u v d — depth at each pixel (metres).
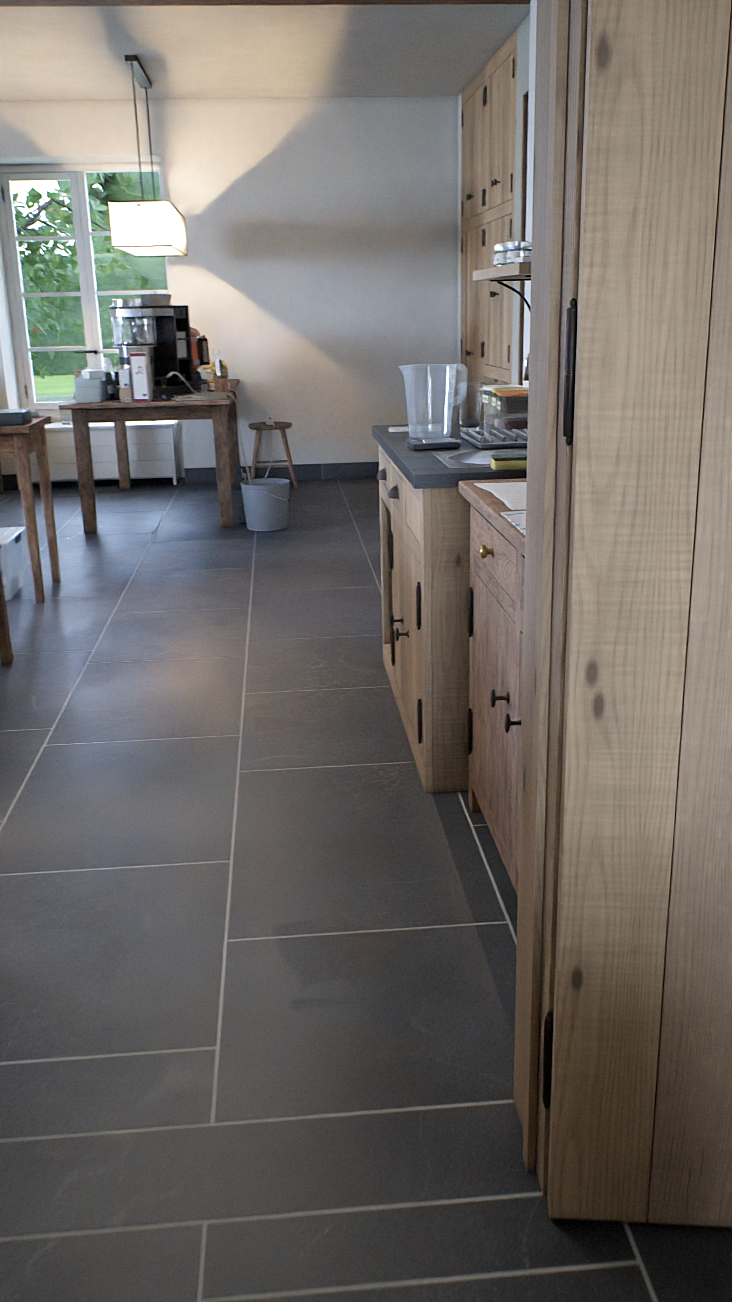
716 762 1.329
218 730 3.437
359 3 4.537
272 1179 1.658
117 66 6.517
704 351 1.185
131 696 3.761
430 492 2.708
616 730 1.328
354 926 2.330
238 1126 1.767
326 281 8.008
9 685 3.904
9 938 2.317
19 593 5.195
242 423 8.269
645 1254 1.511
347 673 3.943
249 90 7.325
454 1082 1.855
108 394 6.418
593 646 1.298
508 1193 1.621
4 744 3.367
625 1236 1.541
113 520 6.970
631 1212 1.549
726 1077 1.466
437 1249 1.528
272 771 3.122
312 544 6.116
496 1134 1.736
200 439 8.279
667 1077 1.474
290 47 6.150
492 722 2.482
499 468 2.708
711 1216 1.538
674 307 1.174
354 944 2.264
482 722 2.613
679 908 1.394
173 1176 1.668
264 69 6.697
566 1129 1.515
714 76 1.103
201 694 3.764
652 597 1.273
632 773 1.343
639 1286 1.462
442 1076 1.870
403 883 2.499
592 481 1.238
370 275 8.021
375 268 8.009
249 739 3.359
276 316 8.054
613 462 1.230
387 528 3.875
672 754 1.331
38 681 3.939
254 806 2.905
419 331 8.171
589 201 1.149
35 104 7.500
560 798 1.418
